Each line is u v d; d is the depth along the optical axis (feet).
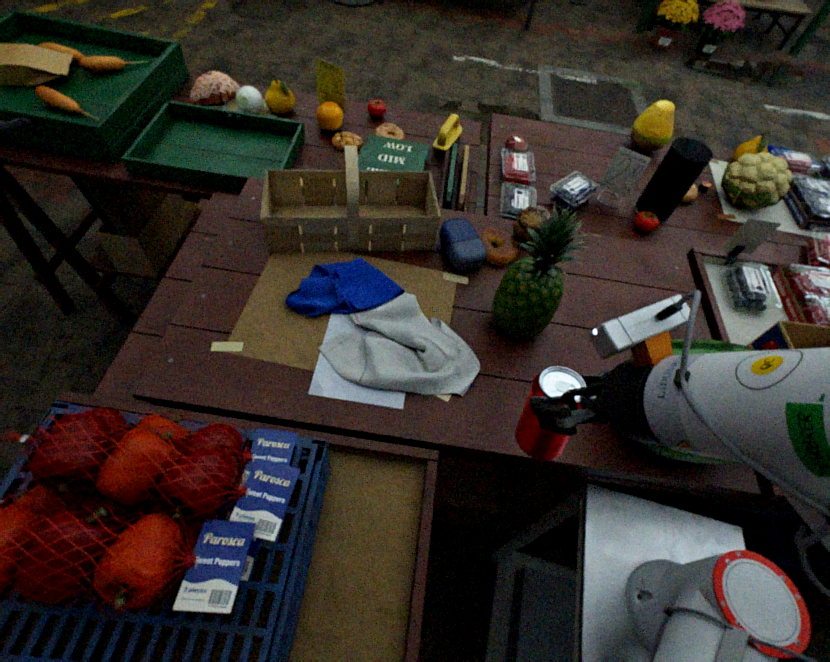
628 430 1.332
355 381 2.736
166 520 1.638
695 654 1.914
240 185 4.034
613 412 1.354
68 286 6.436
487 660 4.105
